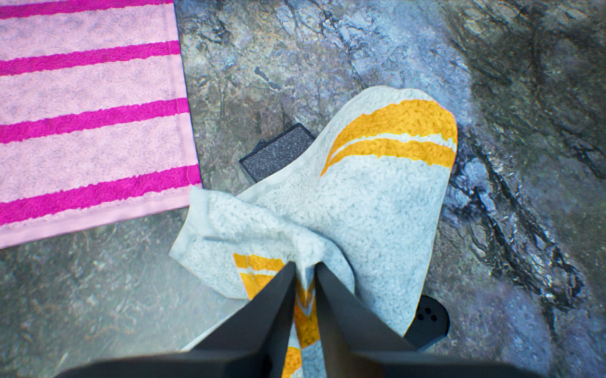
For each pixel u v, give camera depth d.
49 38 0.269
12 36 0.266
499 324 0.221
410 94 0.140
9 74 0.251
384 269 0.140
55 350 0.187
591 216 0.264
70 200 0.218
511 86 0.313
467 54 0.324
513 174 0.272
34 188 0.218
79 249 0.210
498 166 0.274
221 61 0.285
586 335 0.225
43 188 0.219
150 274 0.209
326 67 0.296
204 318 0.202
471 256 0.239
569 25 0.361
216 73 0.279
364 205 0.125
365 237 0.132
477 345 0.214
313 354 0.120
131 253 0.213
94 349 0.189
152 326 0.197
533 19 0.358
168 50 0.278
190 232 0.176
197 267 0.185
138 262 0.211
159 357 0.051
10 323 0.190
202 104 0.265
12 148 0.228
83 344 0.190
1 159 0.224
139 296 0.203
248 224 0.122
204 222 0.133
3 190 0.215
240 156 0.250
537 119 0.300
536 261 0.243
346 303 0.086
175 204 0.225
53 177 0.223
